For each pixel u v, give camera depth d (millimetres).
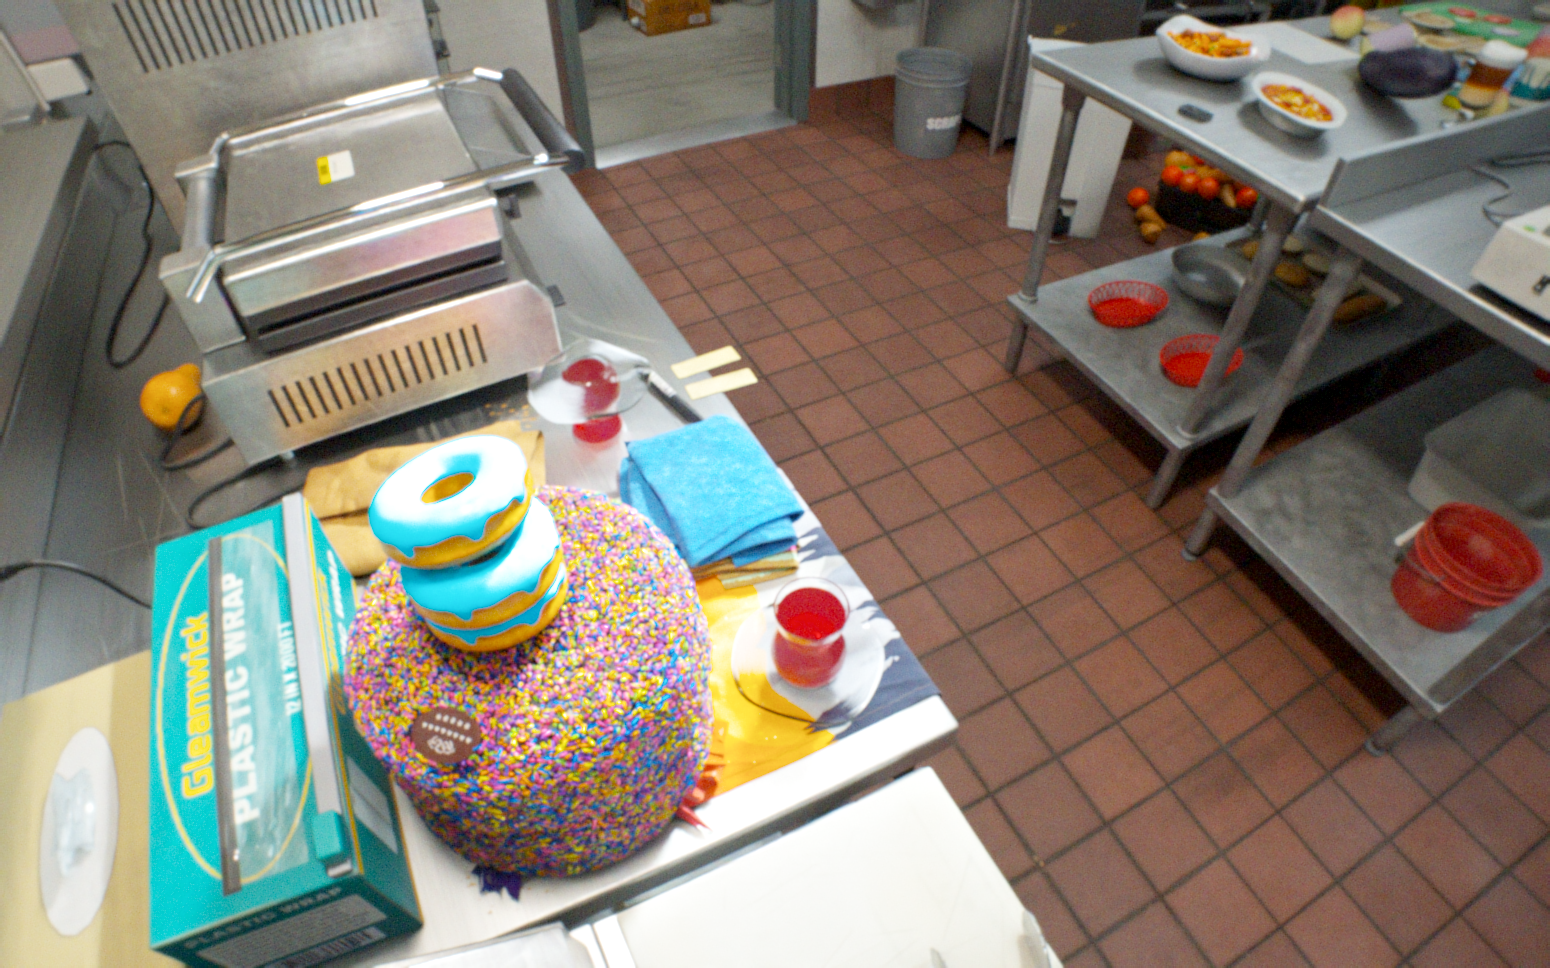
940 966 477
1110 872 1391
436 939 527
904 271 2680
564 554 552
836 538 1930
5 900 470
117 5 803
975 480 2047
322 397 789
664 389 890
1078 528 1936
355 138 868
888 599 1812
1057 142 1816
